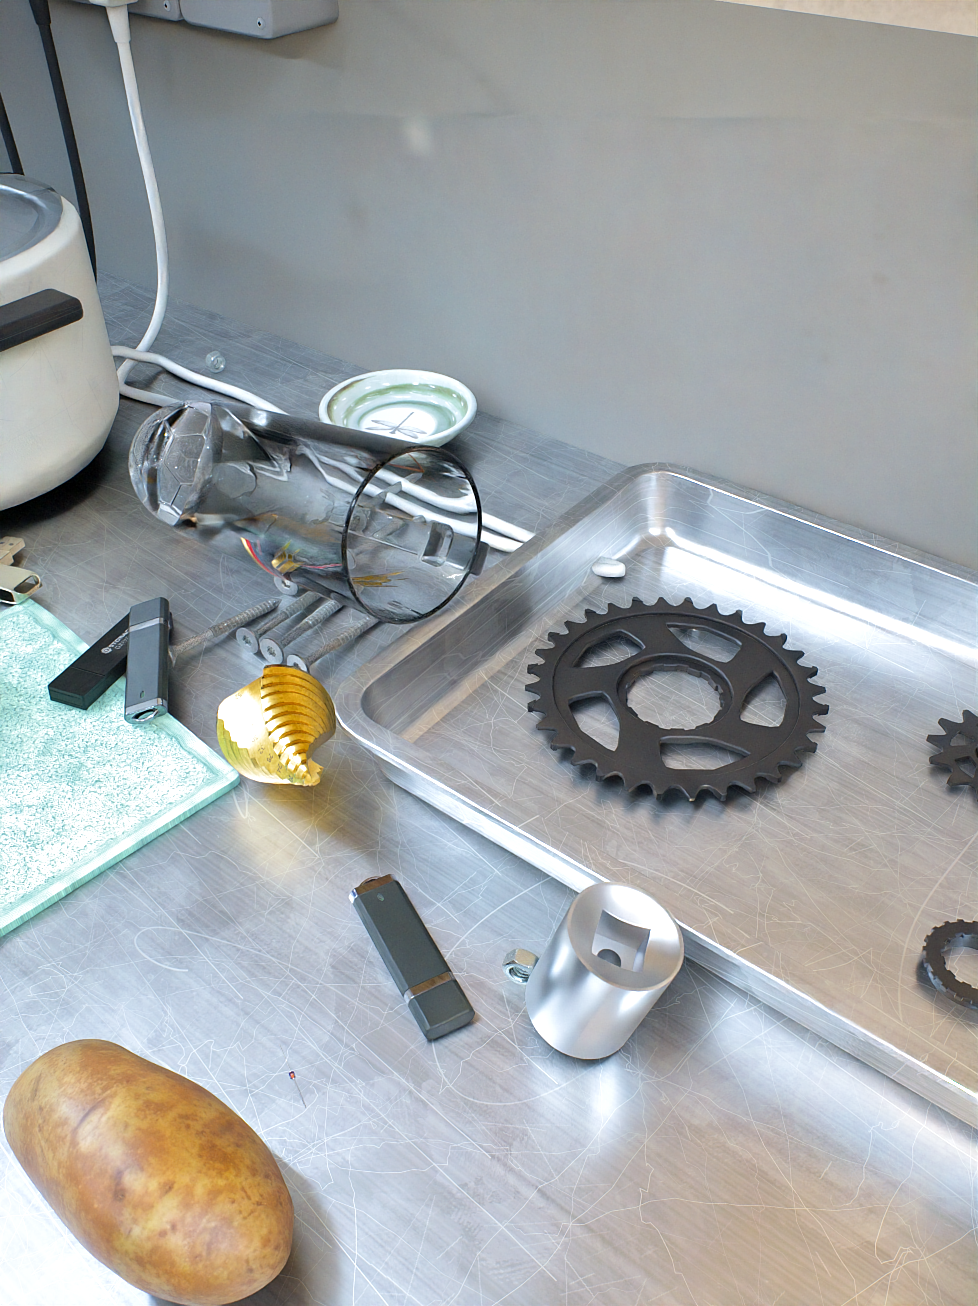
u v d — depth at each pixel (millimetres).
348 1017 408
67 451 646
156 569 616
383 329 766
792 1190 360
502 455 704
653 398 658
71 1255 346
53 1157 320
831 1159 367
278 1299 337
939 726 514
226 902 447
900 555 552
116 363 804
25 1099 337
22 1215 356
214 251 834
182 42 745
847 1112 380
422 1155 369
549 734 511
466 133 644
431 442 675
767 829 468
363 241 736
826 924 432
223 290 851
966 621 544
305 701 468
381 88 664
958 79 477
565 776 492
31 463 629
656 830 468
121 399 763
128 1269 305
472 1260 345
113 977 421
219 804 486
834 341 571
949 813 474
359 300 766
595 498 592
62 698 522
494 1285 339
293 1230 352
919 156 502
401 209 702
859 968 417
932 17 471
